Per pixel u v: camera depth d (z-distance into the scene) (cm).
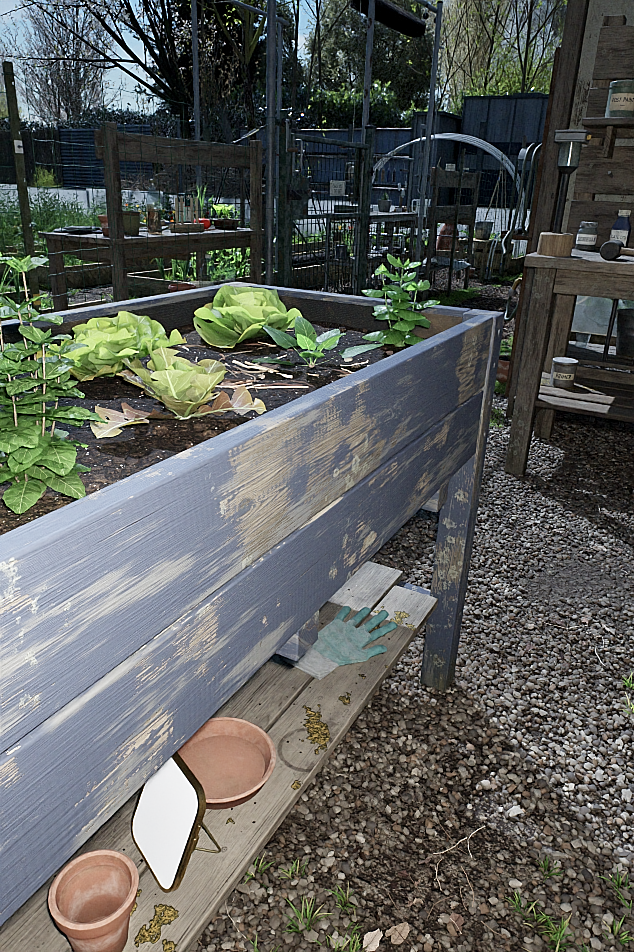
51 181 1642.0
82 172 1660.5
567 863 112.0
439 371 98.5
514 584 191.9
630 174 255.6
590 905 106.5
